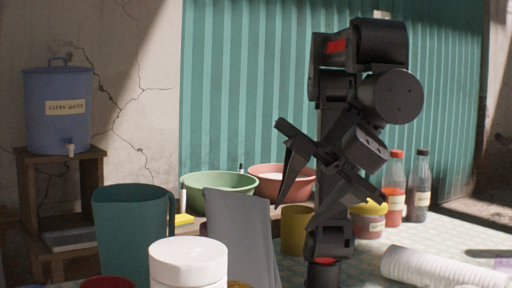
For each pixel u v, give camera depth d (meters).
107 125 2.194
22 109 1.943
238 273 0.826
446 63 3.850
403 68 0.586
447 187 4.150
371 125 0.613
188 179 2.343
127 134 2.260
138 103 2.270
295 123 2.966
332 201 0.640
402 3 3.402
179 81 2.380
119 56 2.176
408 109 0.555
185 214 2.077
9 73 1.883
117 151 2.242
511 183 4.852
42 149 1.760
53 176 2.071
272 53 2.773
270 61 2.778
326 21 2.999
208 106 2.594
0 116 1.887
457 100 4.033
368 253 1.104
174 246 0.443
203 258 0.421
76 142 1.809
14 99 1.914
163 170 2.401
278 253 1.096
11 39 1.863
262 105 2.808
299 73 2.921
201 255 0.427
